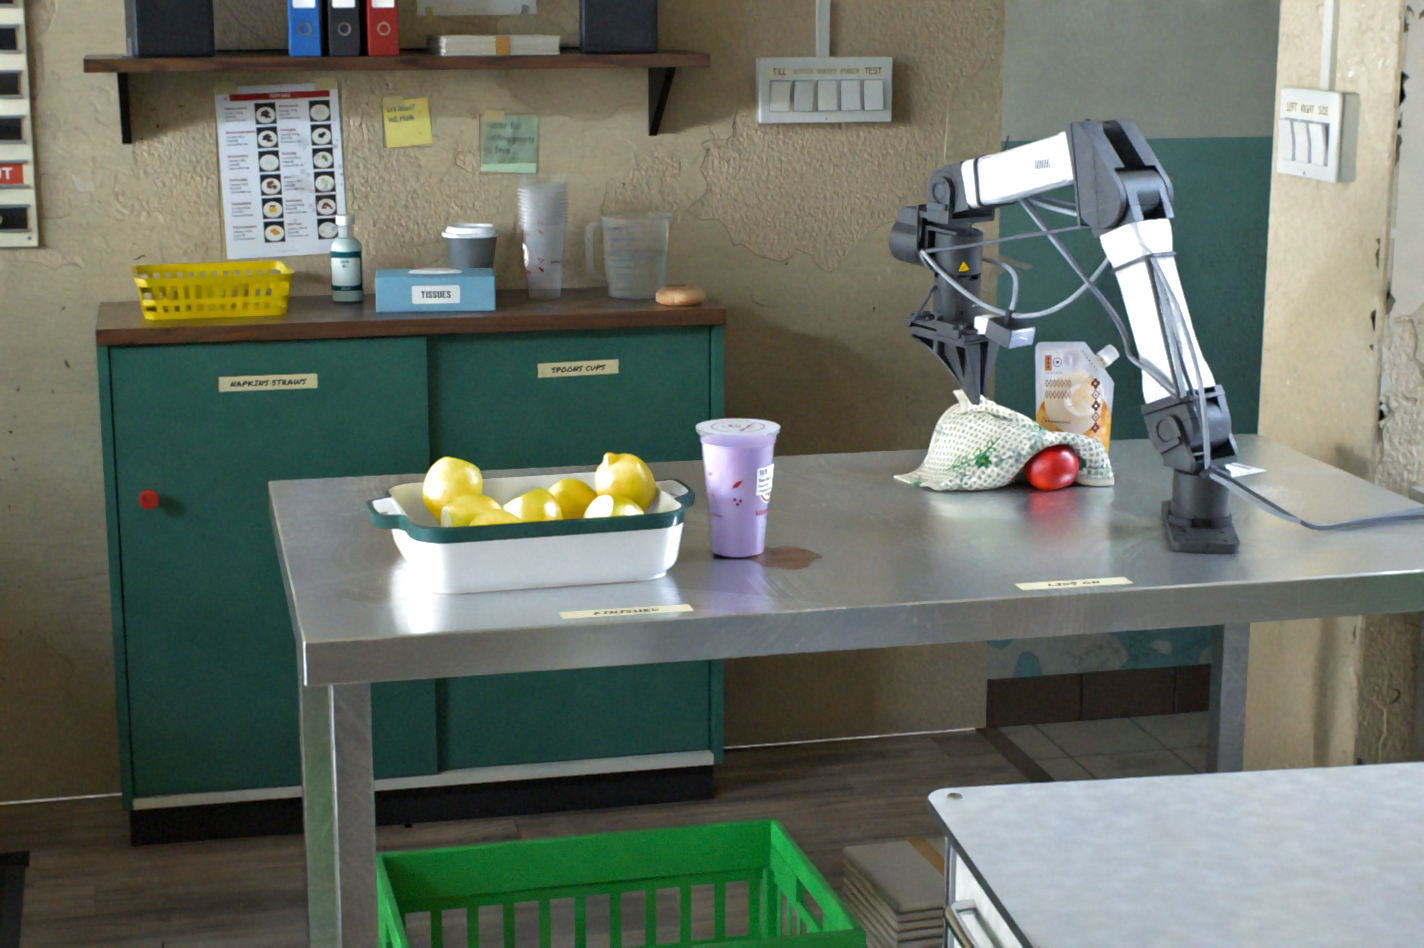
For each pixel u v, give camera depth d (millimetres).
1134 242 2530
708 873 2849
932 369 4379
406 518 2300
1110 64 4333
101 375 3731
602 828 4030
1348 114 3010
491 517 2308
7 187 3912
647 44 3966
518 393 3918
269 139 4012
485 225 4066
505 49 3901
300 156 4030
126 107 3863
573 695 4054
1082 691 4591
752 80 4186
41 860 3885
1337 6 3048
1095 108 4344
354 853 2214
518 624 2188
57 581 4089
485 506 2376
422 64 3850
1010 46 4281
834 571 2380
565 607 2246
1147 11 4327
